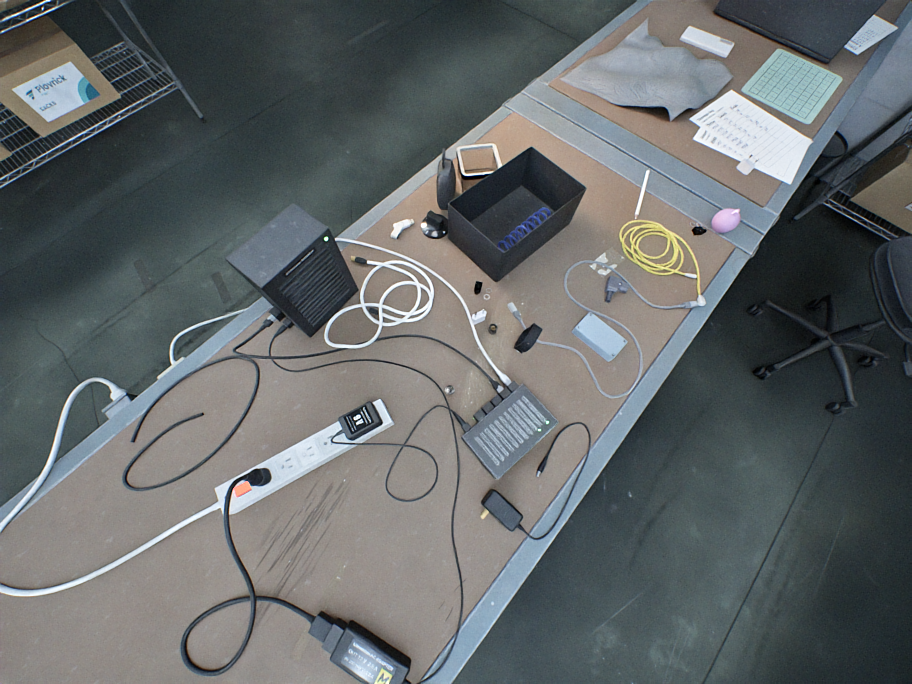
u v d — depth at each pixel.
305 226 0.552
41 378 1.572
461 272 0.765
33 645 0.518
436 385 0.673
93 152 2.072
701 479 1.459
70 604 0.538
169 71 1.892
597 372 0.687
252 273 0.520
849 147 1.905
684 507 1.419
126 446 0.624
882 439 1.528
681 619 1.282
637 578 1.327
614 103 0.965
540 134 0.922
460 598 0.550
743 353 1.666
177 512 0.587
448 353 0.697
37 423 1.500
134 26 2.526
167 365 1.603
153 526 0.579
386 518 0.589
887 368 1.649
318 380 0.673
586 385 0.677
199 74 2.338
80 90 1.754
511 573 0.564
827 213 1.985
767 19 1.063
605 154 0.901
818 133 0.944
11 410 1.518
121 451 0.621
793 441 1.520
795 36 1.049
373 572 0.561
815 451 1.506
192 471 0.611
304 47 2.456
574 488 0.611
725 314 1.740
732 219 0.770
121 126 2.153
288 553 0.568
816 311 1.754
